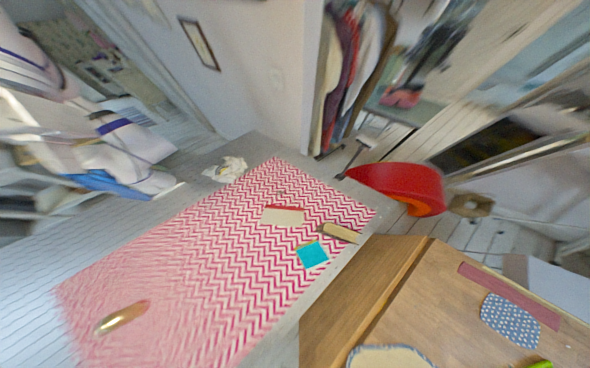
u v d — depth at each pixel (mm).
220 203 688
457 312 428
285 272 535
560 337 400
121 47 1426
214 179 760
